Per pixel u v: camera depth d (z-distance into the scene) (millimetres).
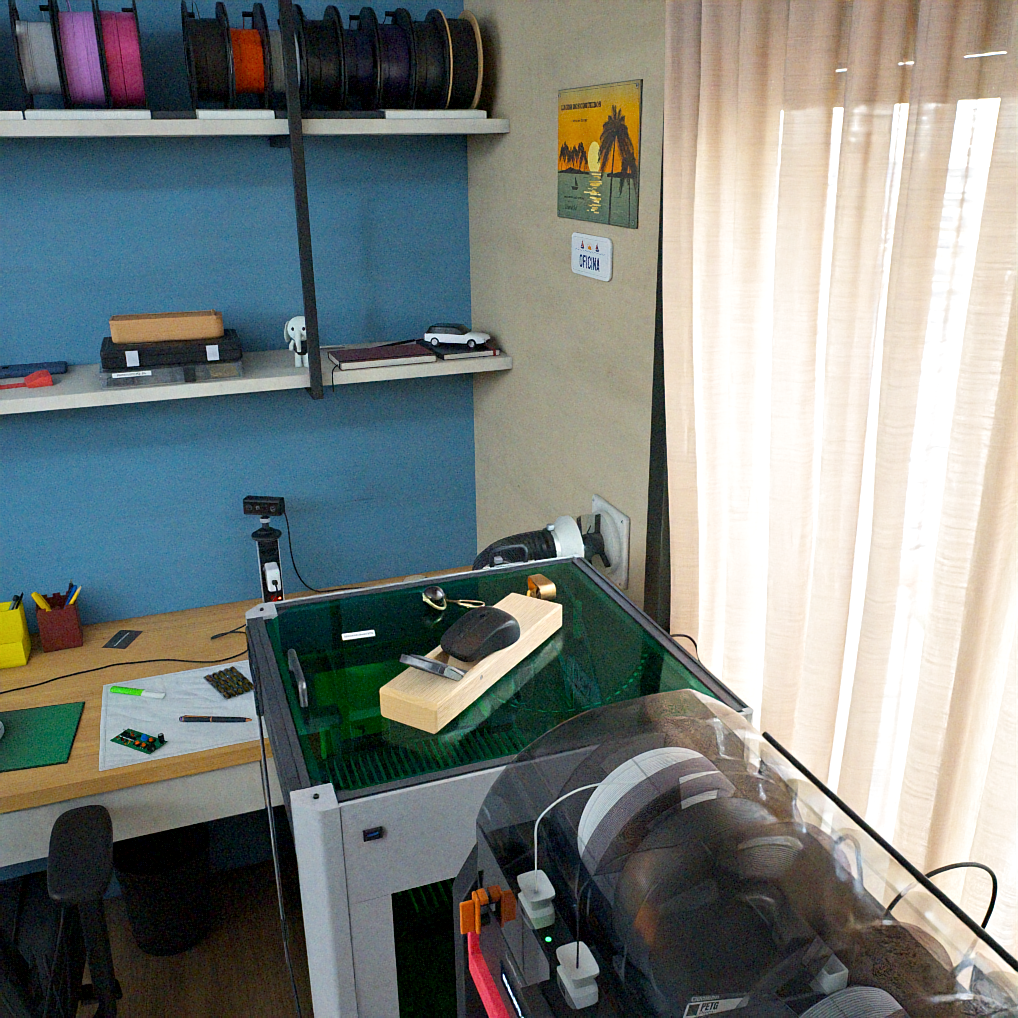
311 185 2141
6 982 1362
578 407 1826
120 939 2408
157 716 1911
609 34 1521
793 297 1022
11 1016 1380
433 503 2491
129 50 1730
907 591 952
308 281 1900
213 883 2588
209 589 2362
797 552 1106
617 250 1592
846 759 1024
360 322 2276
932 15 783
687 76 1169
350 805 958
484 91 2076
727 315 1248
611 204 1580
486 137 2101
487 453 2386
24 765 1760
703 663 1326
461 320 2359
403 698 1081
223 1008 2212
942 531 852
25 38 1692
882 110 924
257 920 2463
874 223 906
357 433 2362
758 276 1096
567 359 1845
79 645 2182
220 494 2295
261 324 2201
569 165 1712
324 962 1019
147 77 1968
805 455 1067
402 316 2306
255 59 1822
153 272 2089
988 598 856
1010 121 728
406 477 2443
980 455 814
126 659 2128
